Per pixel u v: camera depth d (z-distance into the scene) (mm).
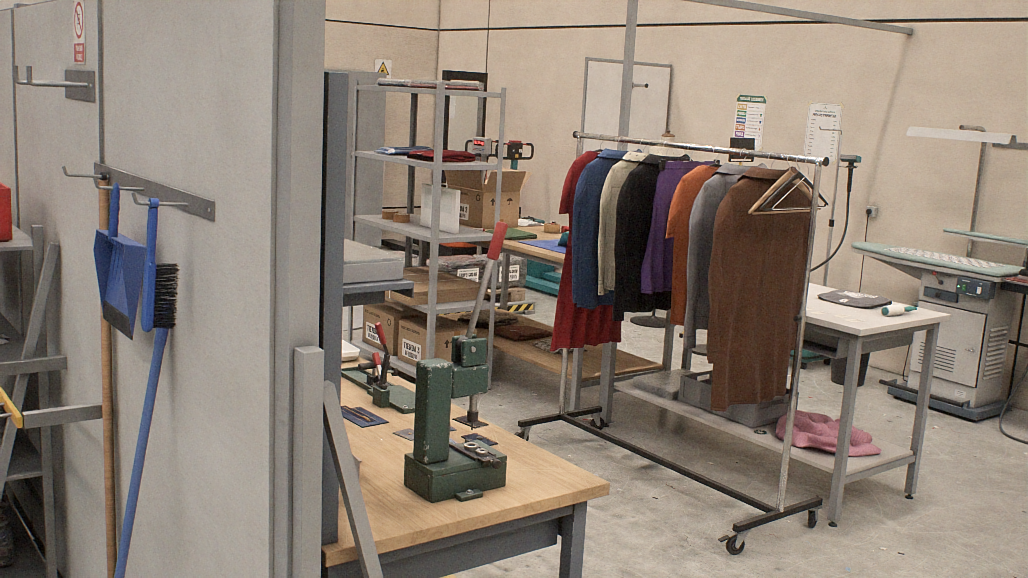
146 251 2066
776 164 7702
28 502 3831
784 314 4273
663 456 5130
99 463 2876
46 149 3146
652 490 4675
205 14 1954
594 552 4004
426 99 11400
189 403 2189
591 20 9272
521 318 6985
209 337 2057
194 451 2186
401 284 1990
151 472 2461
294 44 1671
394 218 6245
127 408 2593
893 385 6193
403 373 6348
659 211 4383
